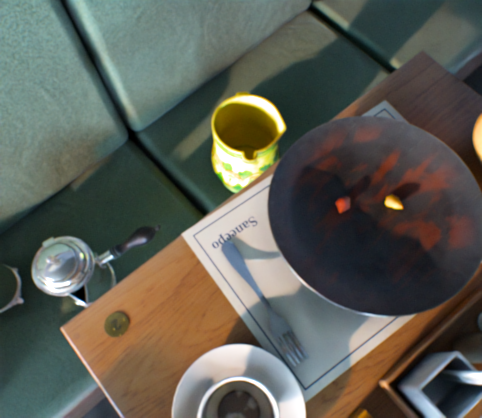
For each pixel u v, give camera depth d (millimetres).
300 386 441
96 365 452
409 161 500
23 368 729
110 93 777
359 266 466
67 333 464
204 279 482
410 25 968
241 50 909
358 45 973
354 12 984
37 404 709
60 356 735
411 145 498
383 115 550
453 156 482
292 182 488
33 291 774
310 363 448
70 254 616
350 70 927
